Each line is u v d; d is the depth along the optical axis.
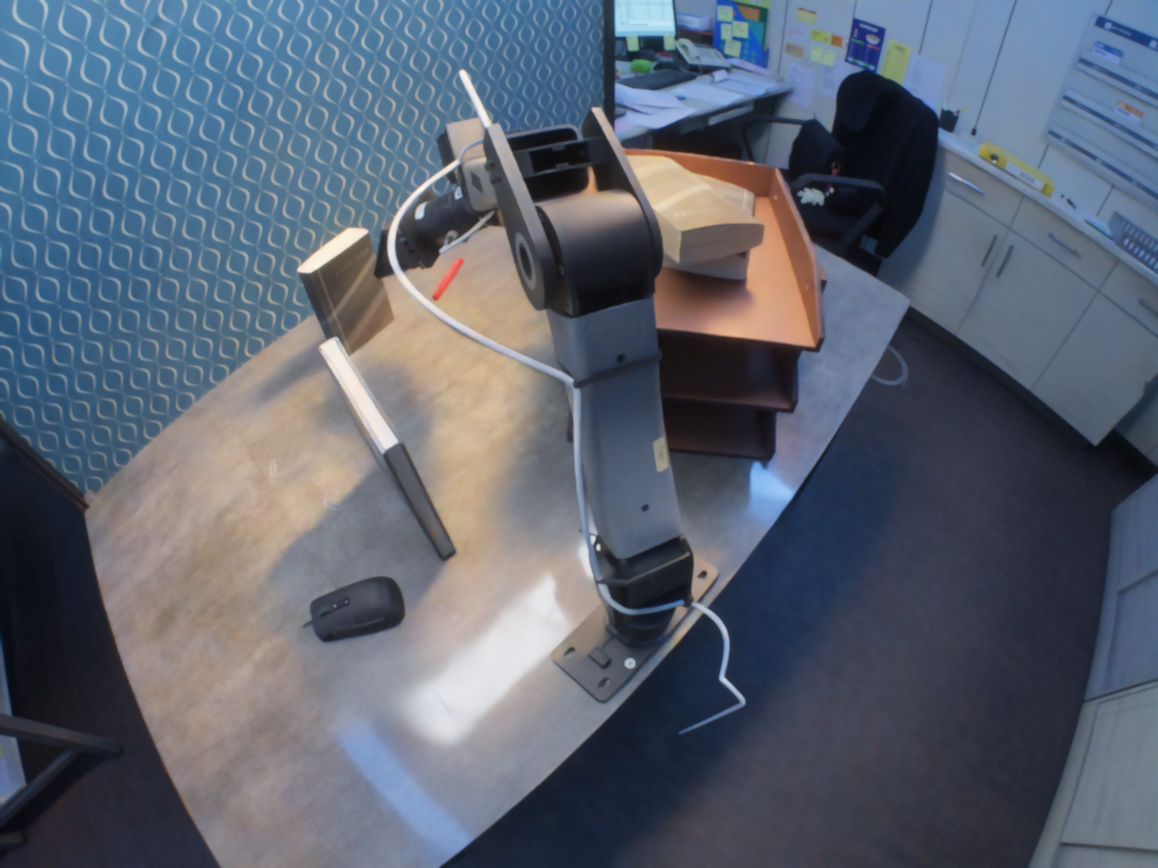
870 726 1.010
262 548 0.572
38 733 0.647
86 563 1.282
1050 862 0.612
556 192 0.367
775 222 0.618
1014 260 1.334
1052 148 1.101
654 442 0.374
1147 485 1.083
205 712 0.437
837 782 0.936
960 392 1.658
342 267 0.664
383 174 0.779
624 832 0.918
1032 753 0.851
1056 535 1.252
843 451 1.515
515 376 0.729
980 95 1.201
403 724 0.454
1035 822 0.728
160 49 0.370
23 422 0.457
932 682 1.050
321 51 0.547
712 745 1.036
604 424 0.354
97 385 0.552
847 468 1.477
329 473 0.639
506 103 0.864
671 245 0.468
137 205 0.476
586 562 0.563
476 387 0.719
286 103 0.565
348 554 0.571
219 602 0.525
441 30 0.660
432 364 0.749
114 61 0.334
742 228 0.471
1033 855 0.674
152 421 0.669
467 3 0.651
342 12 0.523
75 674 1.028
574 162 0.326
